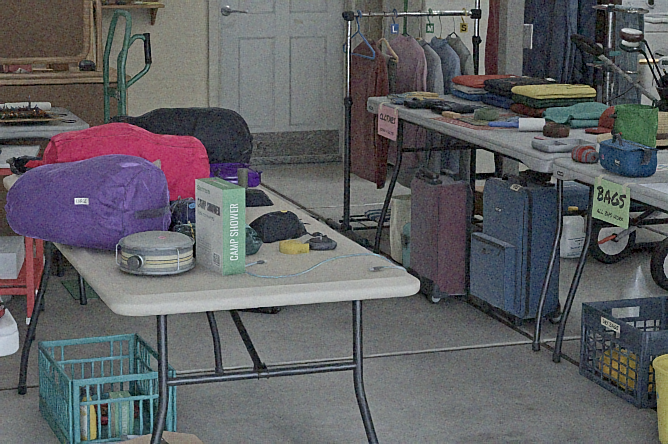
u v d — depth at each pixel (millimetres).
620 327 5416
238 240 3898
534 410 5302
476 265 6491
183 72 9706
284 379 5613
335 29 10093
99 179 4095
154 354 5080
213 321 5568
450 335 6205
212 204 3918
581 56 8017
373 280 3879
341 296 3827
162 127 5244
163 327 3813
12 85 7445
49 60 7121
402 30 9696
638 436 5055
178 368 5730
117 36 9533
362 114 7908
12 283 6025
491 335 6212
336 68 10143
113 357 5279
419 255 6777
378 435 5037
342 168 10033
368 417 4015
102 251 4151
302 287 3813
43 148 7141
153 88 9663
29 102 6632
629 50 6968
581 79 8033
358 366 3991
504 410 5298
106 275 3895
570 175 5591
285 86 10054
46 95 7101
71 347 5982
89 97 7166
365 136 7898
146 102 9665
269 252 4161
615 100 7757
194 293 3733
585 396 5458
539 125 6375
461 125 6552
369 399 5399
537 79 7211
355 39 10016
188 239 3928
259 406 5312
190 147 4766
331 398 5405
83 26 7130
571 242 7554
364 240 7725
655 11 10467
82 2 7098
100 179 4094
